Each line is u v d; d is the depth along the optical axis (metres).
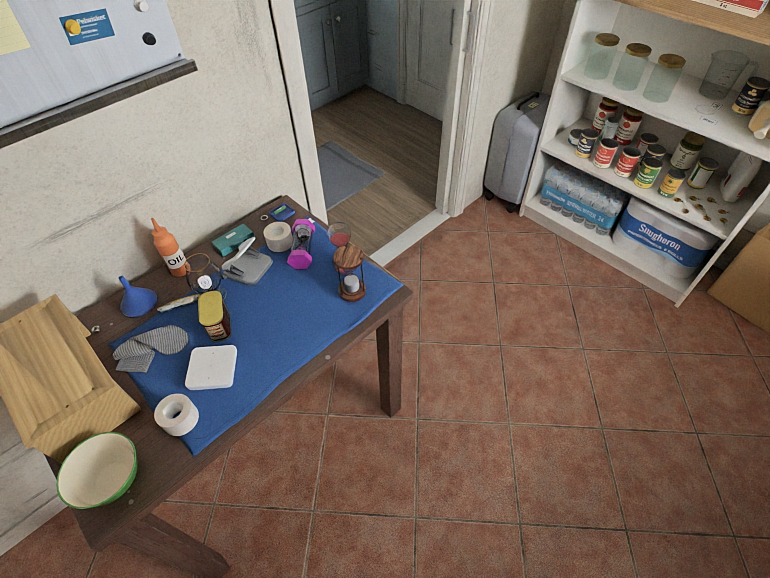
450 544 1.545
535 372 1.944
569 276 2.272
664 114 1.725
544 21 2.106
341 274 1.305
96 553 1.545
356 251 1.160
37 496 1.528
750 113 1.707
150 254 1.320
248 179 1.418
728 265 2.248
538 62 2.276
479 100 2.057
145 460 0.985
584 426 1.793
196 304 1.246
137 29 0.977
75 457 0.935
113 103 0.977
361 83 3.460
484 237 2.452
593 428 1.787
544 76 2.402
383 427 1.806
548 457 1.720
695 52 1.855
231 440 1.017
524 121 2.178
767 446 1.729
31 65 0.884
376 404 1.867
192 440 1.010
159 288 1.286
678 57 1.693
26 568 1.519
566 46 1.841
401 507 1.621
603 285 2.233
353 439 1.778
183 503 1.641
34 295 1.147
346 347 1.161
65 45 0.905
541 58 2.275
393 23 2.963
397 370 1.576
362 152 2.953
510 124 2.208
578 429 1.786
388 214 2.579
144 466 0.977
